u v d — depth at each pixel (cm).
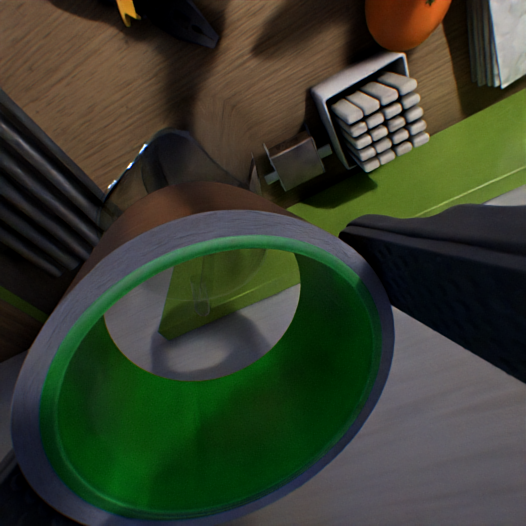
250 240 5.9
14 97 29.0
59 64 27.7
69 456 6.4
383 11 24.1
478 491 15.1
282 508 18.4
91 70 28.2
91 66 28.0
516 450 15.5
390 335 8.3
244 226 5.8
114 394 9.3
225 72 29.2
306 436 9.6
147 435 9.3
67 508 6.7
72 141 31.8
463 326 5.4
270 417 10.8
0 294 50.4
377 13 24.5
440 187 28.2
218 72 29.2
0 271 52.4
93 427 7.7
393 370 20.9
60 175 44.9
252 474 9.2
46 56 27.3
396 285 7.0
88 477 6.8
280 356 12.7
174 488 8.4
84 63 27.8
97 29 26.5
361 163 26.4
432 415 18.1
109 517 7.2
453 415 17.6
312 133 33.6
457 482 15.7
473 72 31.1
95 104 29.9
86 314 5.4
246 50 28.3
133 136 32.0
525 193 25.9
